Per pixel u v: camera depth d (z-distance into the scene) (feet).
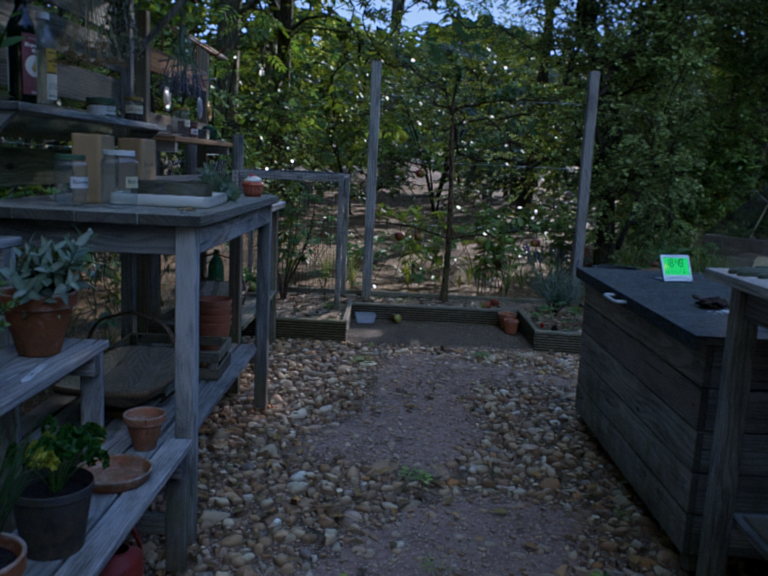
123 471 4.926
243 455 7.886
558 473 7.714
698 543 5.875
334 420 9.208
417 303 15.686
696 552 5.887
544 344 13.142
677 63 16.425
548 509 7.023
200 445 8.120
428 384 10.801
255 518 6.582
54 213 5.476
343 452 8.114
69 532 3.849
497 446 8.626
